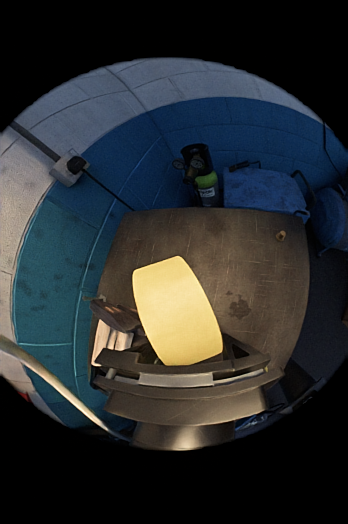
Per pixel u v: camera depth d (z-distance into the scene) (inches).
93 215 14.75
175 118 18.06
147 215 16.03
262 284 8.70
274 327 6.93
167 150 28.13
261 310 8.01
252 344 7.18
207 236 12.03
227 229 11.47
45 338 8.19
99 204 15.22
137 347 3.42
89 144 10.54
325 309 18.36
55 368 7.44
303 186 21.80
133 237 15.63
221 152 25.81
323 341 12.48
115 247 16.34
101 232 16.42
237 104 9.13
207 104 11.94
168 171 30.42
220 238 11.47
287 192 16.06
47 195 8.67
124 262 14.86
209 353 3.15
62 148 7.62
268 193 17.78
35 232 8.31
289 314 6.70
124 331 7.30
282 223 9.29
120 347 9.33
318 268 25.24
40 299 8.87
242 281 9.49
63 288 11.78
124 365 2.15
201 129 20.16
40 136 3.99
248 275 9.44
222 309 9.37
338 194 8.37
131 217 17.14
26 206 6.73
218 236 11.61
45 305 9.35
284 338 6.04
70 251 12.55
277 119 7.58
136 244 15.05
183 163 16.13
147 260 13.70
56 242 10.78
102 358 2.33
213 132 20.12
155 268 4.65
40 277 9.13
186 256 12.19
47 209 9.07
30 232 7.77
